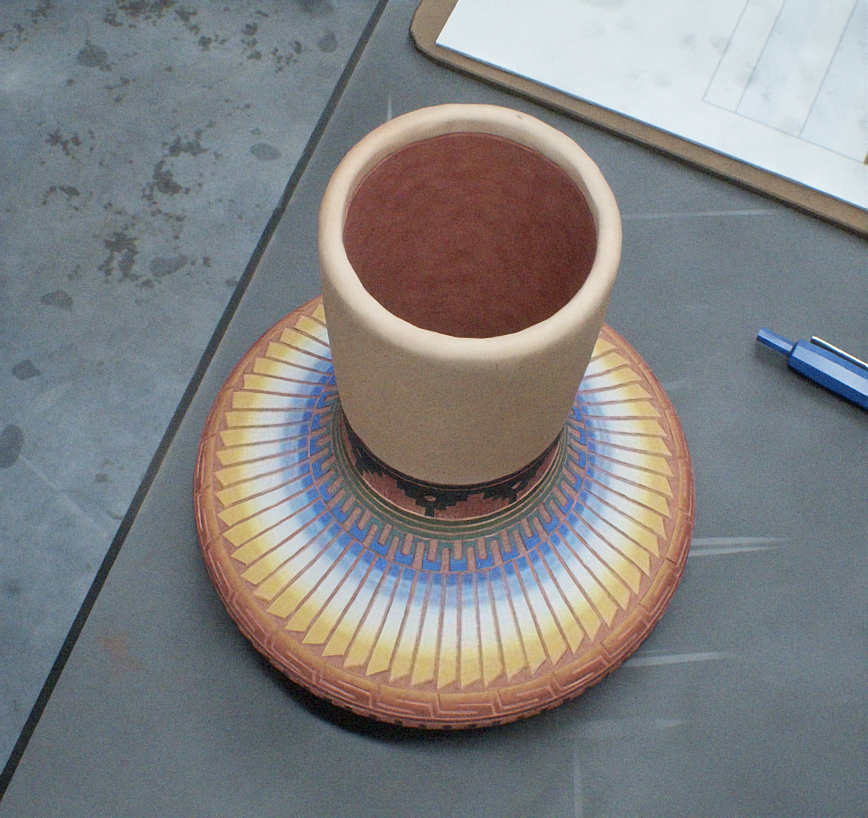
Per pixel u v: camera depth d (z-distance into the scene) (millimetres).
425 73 699
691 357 658
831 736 608
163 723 602
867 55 703
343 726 604
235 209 1736
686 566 628
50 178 1742
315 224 673
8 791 592
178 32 1808
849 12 710
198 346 1682
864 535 635
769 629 621
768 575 628
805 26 707
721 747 605
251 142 1763
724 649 618
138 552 624
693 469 642
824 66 700
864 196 679
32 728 601
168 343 1682
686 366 656
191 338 1684
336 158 683
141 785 594
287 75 1793
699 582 626
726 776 602
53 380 1664
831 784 602
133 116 1770
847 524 636
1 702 1552
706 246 675
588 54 698
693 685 613
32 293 1696
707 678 614
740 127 688
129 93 1780
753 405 652
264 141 1764
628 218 678
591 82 693
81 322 1687
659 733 606
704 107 691
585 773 601
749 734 607
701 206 681
